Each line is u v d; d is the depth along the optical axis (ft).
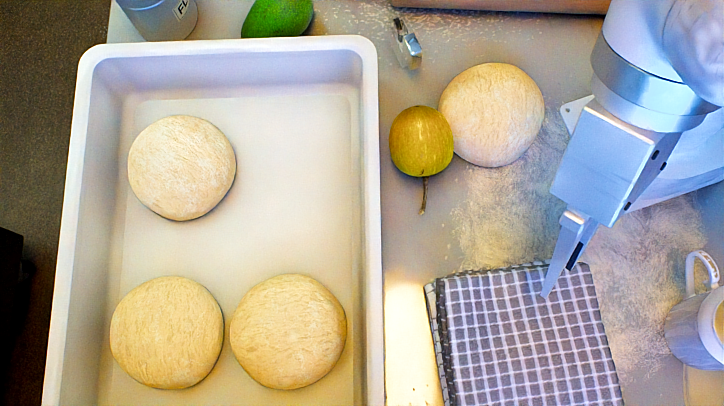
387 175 2.248
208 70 2.233
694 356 1.907
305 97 2.333
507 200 2.203
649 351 2.054
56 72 5.671
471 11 2.391
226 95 2.346
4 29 5.809
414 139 2.044
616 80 1.152
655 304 2.088
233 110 2.335
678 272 2.111
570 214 1.372
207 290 2.134
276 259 2.188
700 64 0.925
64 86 5.632
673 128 1.177
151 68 2.220
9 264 4.655
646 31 1.066
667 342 2.042
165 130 2.156
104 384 2.102
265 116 2.322
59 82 5.645
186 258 2.205
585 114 1.228
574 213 1.372
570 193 1.347
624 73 1.133
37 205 5.367
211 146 2.150
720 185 2.176
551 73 2.311
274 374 1.955
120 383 2.111
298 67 2.219
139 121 2.344
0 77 5.688
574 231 1.382
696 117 1.171
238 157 2.288
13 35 5.788
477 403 1.815
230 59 2.172
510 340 1.882
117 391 2.105
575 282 1.924
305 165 2.267
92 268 2.088
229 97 2.348
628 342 2.064
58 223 5.317
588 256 2.138
